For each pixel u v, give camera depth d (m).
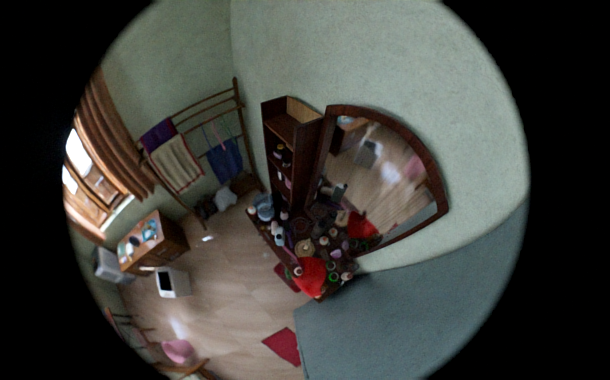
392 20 0.148
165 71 0.576
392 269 0.658
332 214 0.870
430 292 0.254
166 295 0.856
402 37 0.172
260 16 0.415
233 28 0.620
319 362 0.267
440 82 0.177
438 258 0.357
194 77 0.807
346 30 0.269
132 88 0.426
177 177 1.016
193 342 0.785
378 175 0.468
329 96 0.507
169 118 0.752
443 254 0.356
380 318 0.350
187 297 1.196
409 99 0.283
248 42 0.631
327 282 0.926
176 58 0.564
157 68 0.501
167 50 0.450
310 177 0.884
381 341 0.222
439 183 0.283
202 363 0.494
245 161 1.968
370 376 0.092
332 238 1.053
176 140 0.826
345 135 0.500
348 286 0.974
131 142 0.584
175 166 0.947
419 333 0.141
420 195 0.354
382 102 0.359
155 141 0.757
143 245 0.947
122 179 0.691
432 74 0.182
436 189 0.298
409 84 0.256
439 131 0.254
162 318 0.842
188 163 1.039
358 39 0.270
